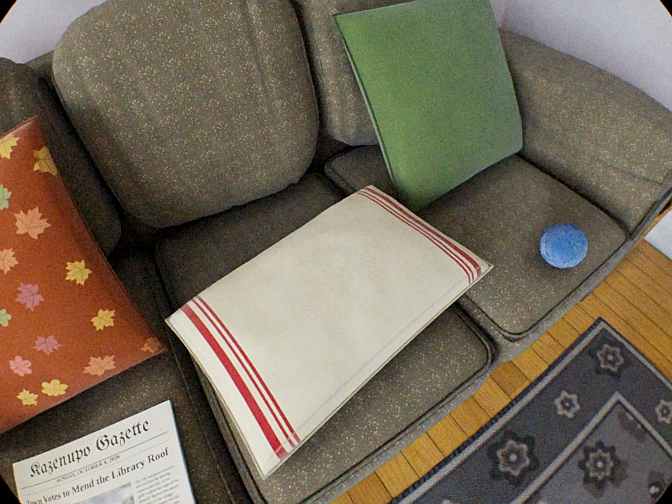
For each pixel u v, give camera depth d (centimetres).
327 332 47.1
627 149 67.4
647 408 84.6
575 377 92.8
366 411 51.0
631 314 104.2
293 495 45.4
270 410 42.9
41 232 43.3
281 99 66.3
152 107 55.5
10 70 44.3
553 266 64.7
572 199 74.9
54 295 44.8
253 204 81.1
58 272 45.0
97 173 62.5
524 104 82.8
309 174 89.4
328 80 72.0
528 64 79.7
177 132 59.4
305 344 46.2
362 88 65.0
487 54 69.5
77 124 53.4
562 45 119.3
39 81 50.3
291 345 46.3
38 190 43.1
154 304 67.4
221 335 48.7
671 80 92.0
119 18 47.5
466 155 72.0
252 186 73.8
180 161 62.1
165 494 43.5
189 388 56.6
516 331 59.1
